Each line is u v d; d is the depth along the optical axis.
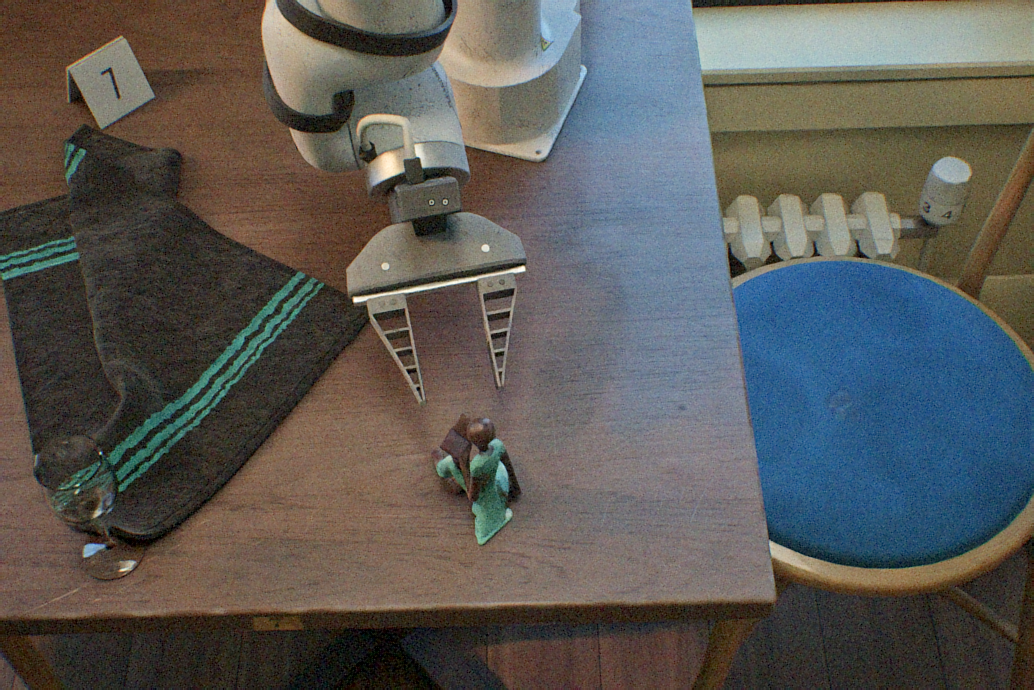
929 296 1.465
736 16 1.607
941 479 1.323
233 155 1.251
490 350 1.010
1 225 1.201
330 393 1.087
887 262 1.526
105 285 1.129
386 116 0.963
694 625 1.763
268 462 1.049
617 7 1.363
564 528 1.007
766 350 1.422
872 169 1.685
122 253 1.153
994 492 1.319
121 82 1.276
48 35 1.360
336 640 1.711
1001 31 1.579
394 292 1.019
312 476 1.040
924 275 1.511
